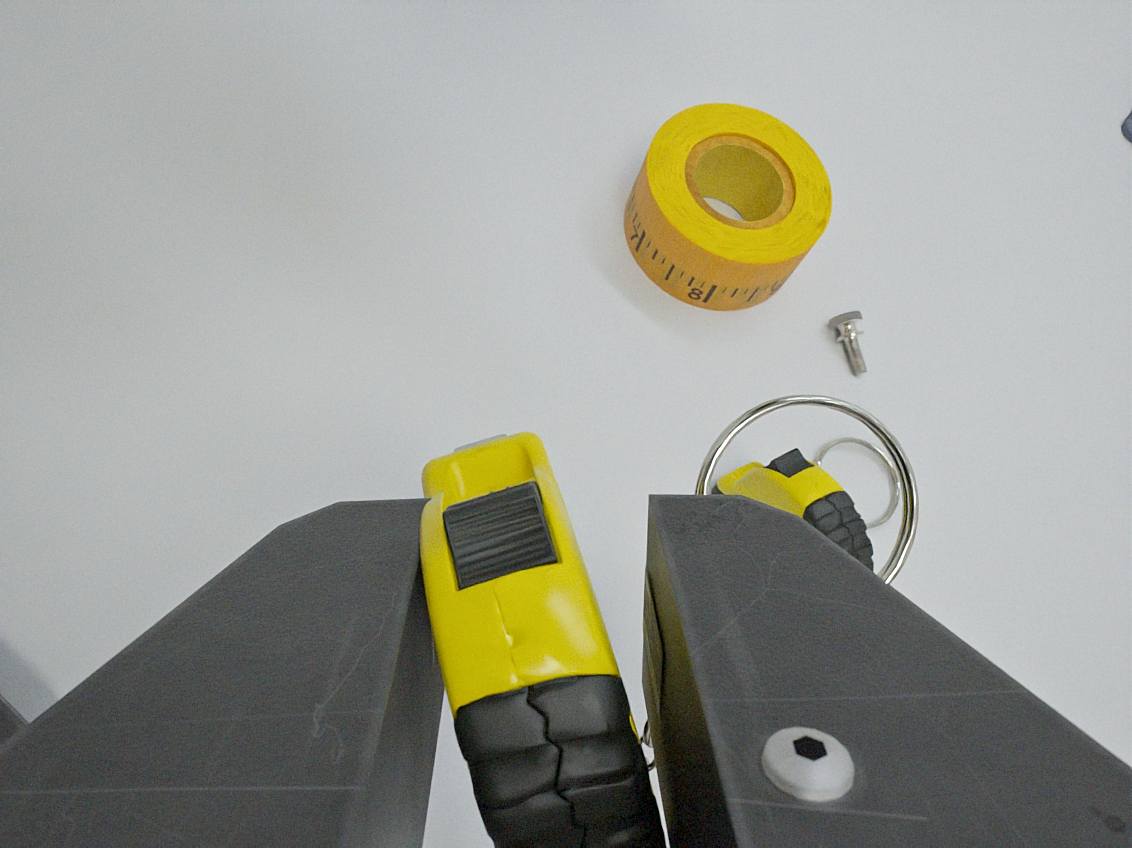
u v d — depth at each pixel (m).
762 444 0.281
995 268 0.327
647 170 0.276
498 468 0.103
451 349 0.273
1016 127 0.358
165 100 0.288
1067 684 0.269
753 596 0.078
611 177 0.310
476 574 0.077
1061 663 0.271
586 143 0.314
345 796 0.057
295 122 0.295
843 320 0.294
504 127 0.310
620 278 0.295
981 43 0.374
